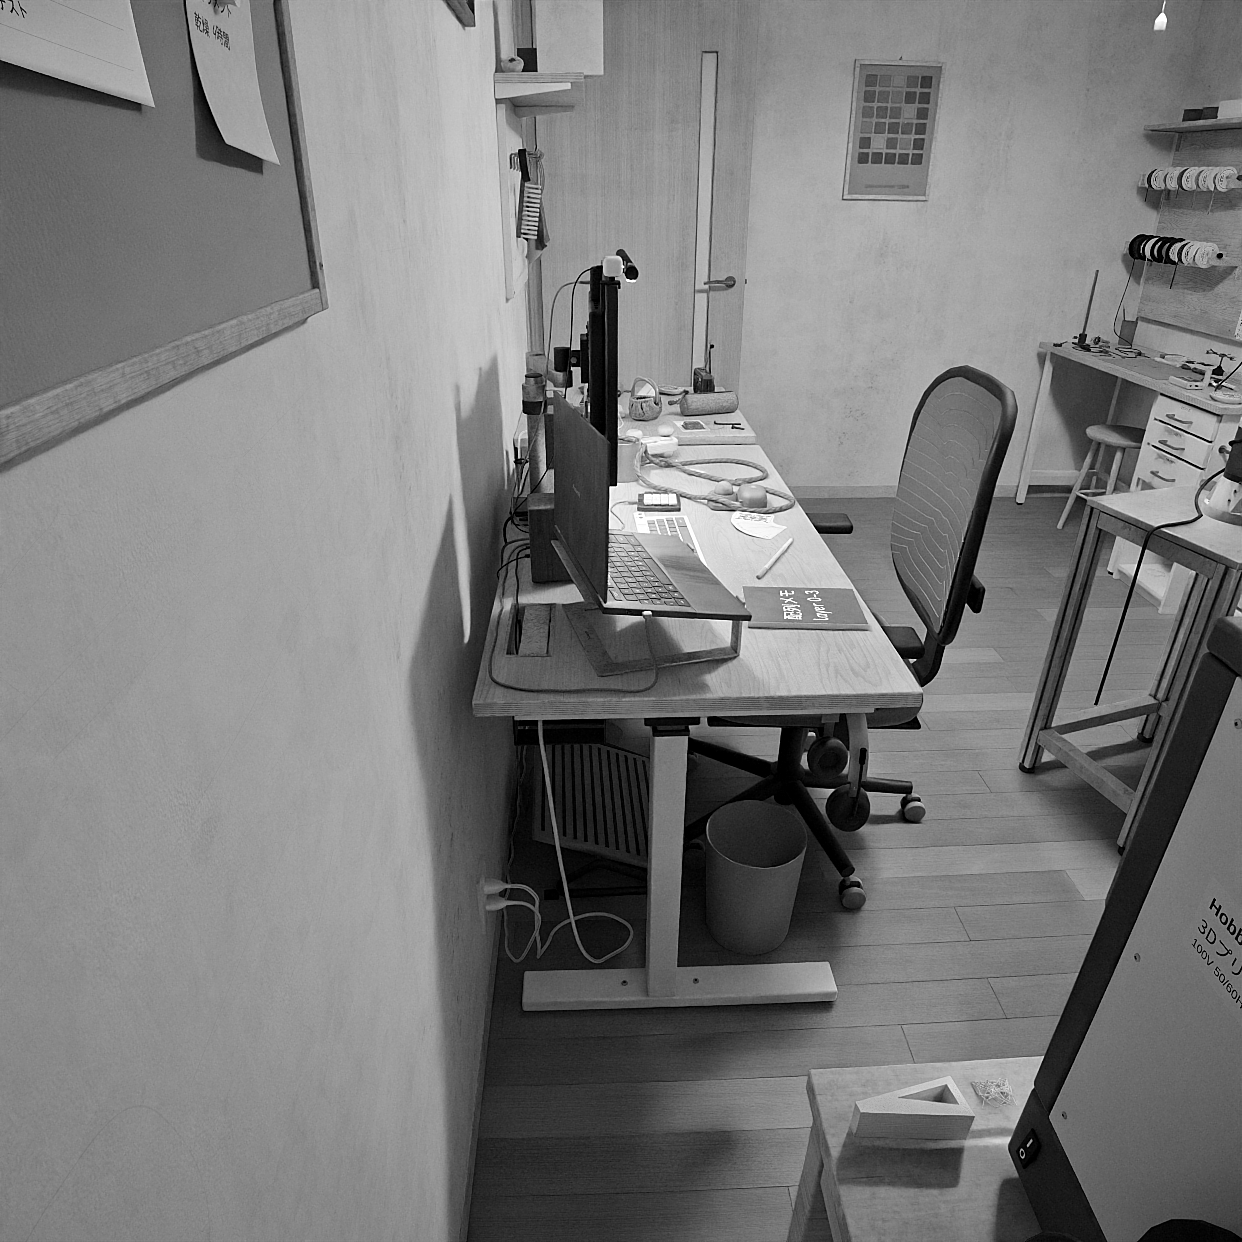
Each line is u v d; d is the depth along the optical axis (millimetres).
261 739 496
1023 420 3808
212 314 417
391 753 816
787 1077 1374
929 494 1676
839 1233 552
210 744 429
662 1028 1460
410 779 898
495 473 1749
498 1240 1150
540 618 1294
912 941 1625
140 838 358
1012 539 3494
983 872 1788
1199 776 373
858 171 3296
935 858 1829
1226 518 1640
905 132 3231
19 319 270
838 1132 582
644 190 3218
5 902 271
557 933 1653
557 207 3237
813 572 1444
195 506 417
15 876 276
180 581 400
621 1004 1475
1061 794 2016
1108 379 3726
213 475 437
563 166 3169
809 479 3917
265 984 490
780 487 1852
